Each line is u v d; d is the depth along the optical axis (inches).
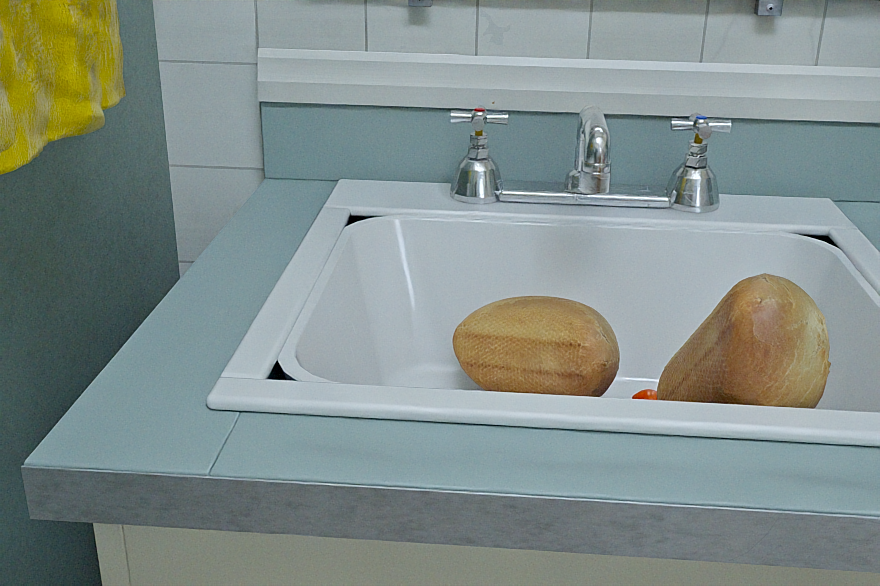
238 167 39.78
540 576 22.43
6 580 27.81
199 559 22.99
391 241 34.39
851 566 19.70
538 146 37.68
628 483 19.98
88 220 32.05
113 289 34.35
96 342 33.13
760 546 19.68
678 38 36.45
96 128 24.61
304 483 19.93
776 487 19.96
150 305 38.00
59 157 29.80
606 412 21.83
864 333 28.46
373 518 20.14
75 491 20.44
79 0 23.60
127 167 35.09
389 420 22.09
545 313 31.61
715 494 19.69
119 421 21.85
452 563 22.47
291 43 37.62
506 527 19.97
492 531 20.04
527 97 36.81
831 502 19.52
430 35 37.10
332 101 37.44
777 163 37.24
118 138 34.18
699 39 36.41
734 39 36.31
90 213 32.18
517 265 34.44
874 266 30.35
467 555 22.35
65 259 30.52
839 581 21.84
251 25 37.46
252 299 28.13
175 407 22.45
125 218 35.13
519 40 36.92
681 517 19.55
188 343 25.47
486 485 19.82
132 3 34.88
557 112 37.12
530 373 31.30
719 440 21.57
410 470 20.27
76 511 20.65
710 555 19.86
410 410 21.88
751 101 36.24
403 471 20.23
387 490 19.84
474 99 36.99
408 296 34.79
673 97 36.39
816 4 35.61
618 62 36.38
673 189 35.08
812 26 35.92
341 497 19.99
